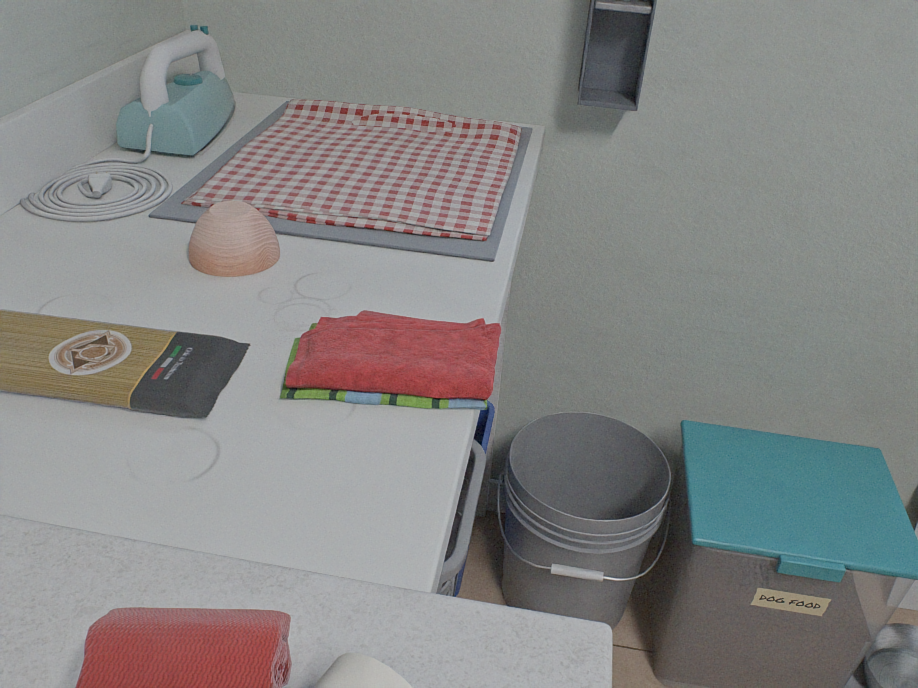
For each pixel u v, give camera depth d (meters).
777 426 1.610
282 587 0.445
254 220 0.866
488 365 0.712
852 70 1.228
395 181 1.083
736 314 1.490
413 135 1.242
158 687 0.341
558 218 1.445
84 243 0.907
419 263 0.913
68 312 0.785
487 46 1.302
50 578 0.440
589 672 0.412
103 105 1.128
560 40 1.277
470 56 1.315
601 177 1.390
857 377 1.519
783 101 1.270
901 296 1.415
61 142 1.047
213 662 0.347
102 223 0.952
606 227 1.439
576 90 1.316
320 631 0.423
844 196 1.336
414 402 0.689
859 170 1.308
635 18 1.237
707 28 1.231
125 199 1.004
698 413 1.625
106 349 0.703
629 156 1.361
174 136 1.109
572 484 1.689
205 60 1.233
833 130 1.281
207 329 0.774
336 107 1.288
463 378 0.694
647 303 1.508
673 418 1.642
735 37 1.231
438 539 0.568
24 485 0.586
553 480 1.679
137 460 0.616
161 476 0.603
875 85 1.234
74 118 1.067
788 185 1.342
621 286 1.498
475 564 1.719
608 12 1.239
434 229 0.970
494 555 1.744
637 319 1.531
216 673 0.345
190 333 0.728
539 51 1.292
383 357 0.708
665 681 1.507
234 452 0.631
